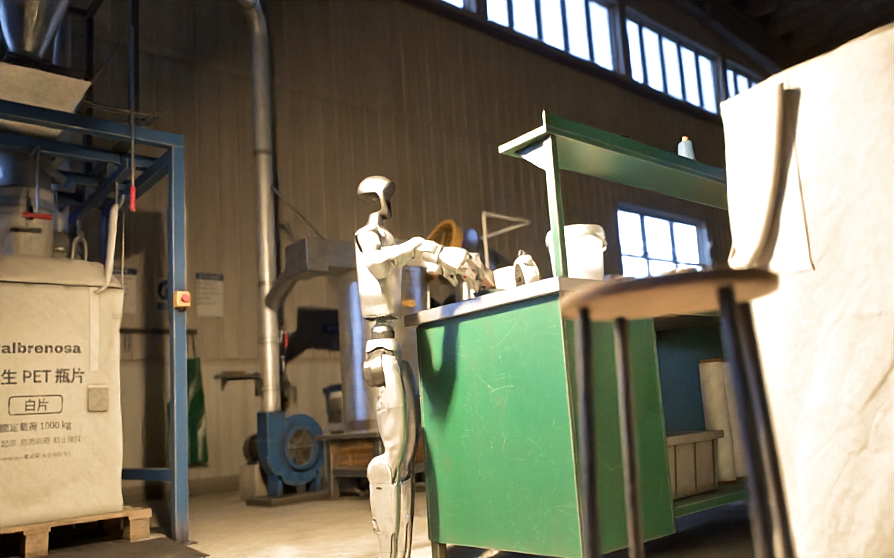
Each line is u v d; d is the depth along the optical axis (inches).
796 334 62.37
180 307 157.23
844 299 59.24
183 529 151.67
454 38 422.86
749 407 35.19
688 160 107.04
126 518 151.40
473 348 94.92
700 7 600.70
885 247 56.88
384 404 95.30
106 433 154.04
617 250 496.93
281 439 222.23
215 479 290.67
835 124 60.32
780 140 63.44
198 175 306.04
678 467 100.59
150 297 285.79
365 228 98.74
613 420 87.25
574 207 472.87
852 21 689.21
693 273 35.95
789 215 62.93
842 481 58.71
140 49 297.70
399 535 102.78
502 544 89.28
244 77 328.26
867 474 57.35
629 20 567.05
